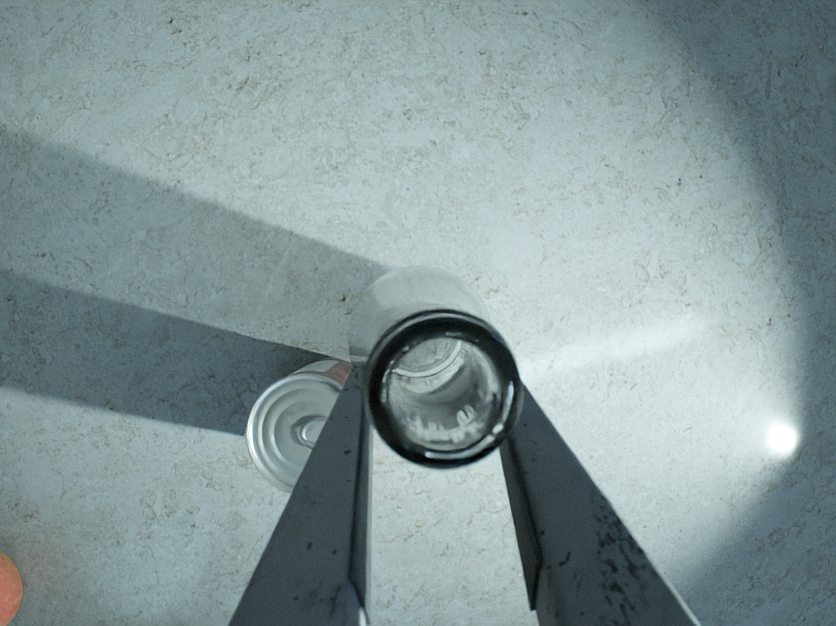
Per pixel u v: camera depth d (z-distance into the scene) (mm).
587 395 419
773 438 422
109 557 415
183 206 411
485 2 412
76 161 408
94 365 412
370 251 414
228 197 411
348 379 156
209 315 413
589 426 419
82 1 406
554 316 417
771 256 419
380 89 412
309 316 414
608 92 415
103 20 406
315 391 310
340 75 411
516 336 417
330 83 411
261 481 416
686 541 423
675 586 423
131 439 413
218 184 411
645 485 421
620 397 419
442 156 414
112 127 409
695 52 415
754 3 415
